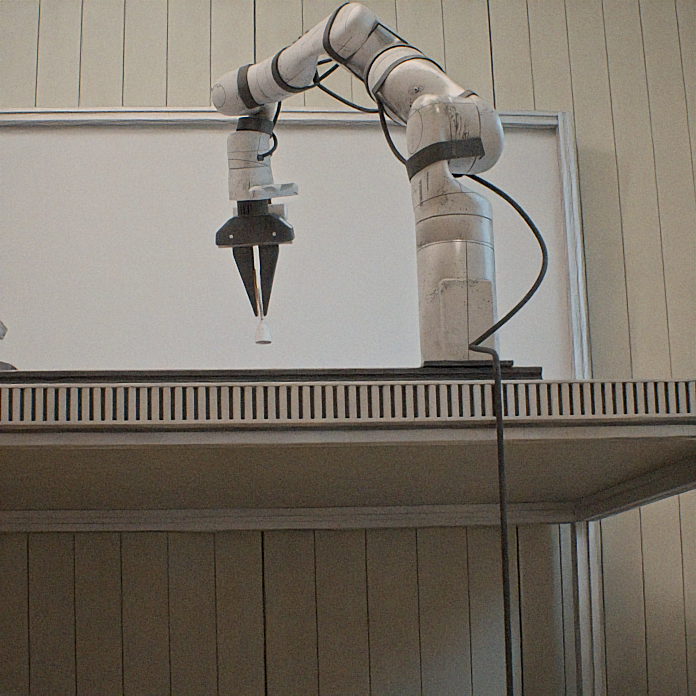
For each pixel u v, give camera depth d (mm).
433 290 1674
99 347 2888
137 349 2896
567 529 3000
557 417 1603
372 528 2852
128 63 3126
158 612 2903
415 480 2399
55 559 2908
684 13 3254
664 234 3143
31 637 2873
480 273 1673
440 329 1659
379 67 1915
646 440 1679
